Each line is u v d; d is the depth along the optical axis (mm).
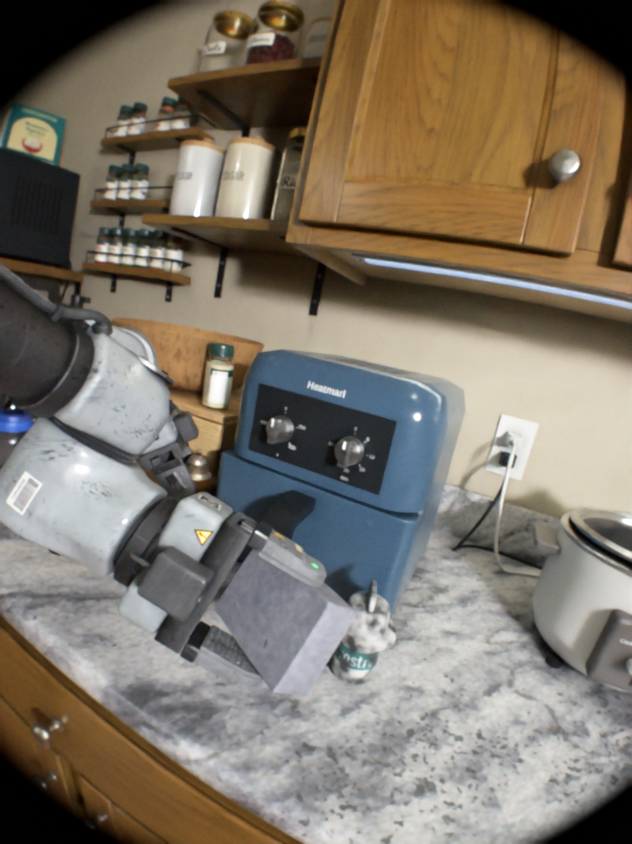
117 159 1073
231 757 300
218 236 820
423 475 440
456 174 447
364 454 441
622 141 381
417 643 483
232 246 912
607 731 377
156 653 387
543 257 436
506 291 660
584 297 488
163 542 261
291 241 558
